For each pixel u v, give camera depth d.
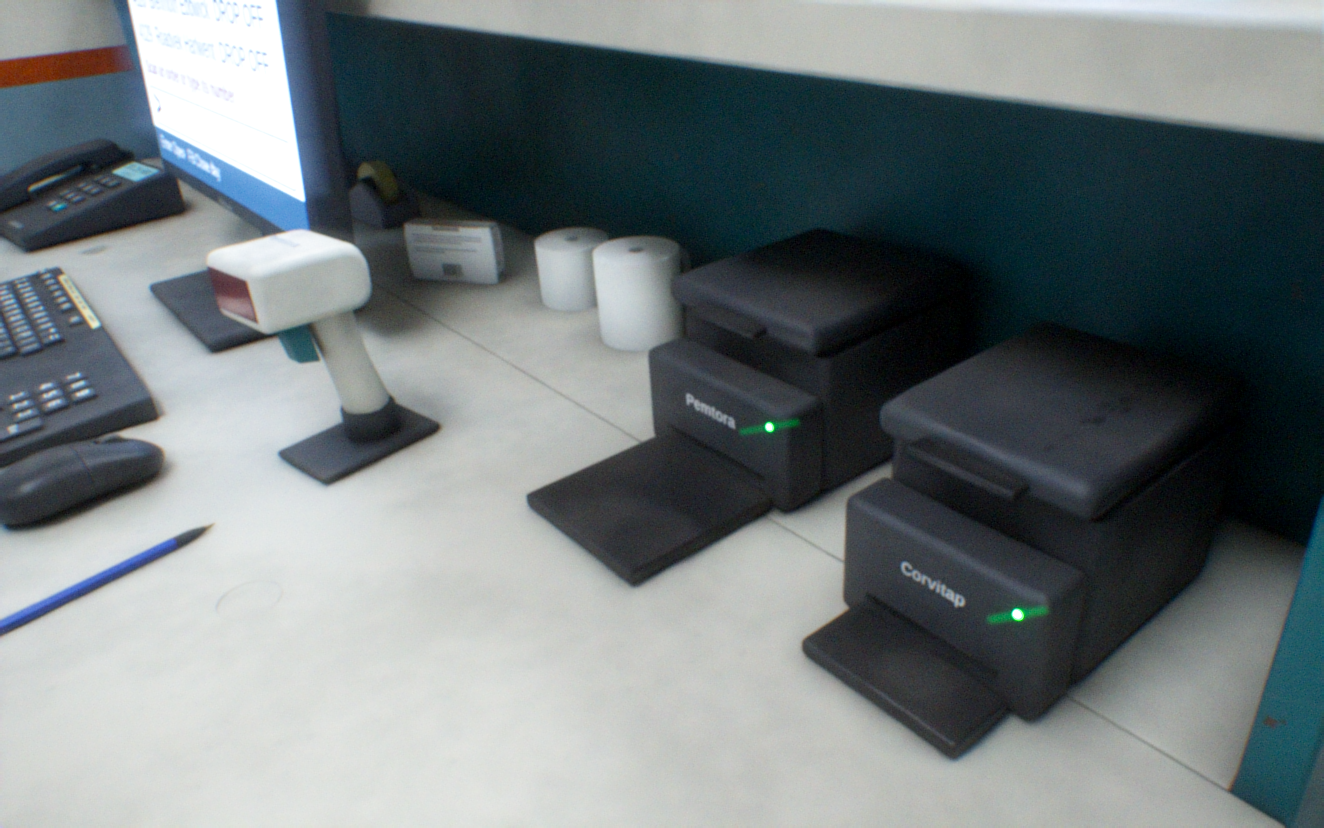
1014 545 0.454
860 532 0.496
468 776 0.446
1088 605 0.447
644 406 0.756
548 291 0.940
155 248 1.189
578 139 1.009
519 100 1.074
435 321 0.933
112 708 0.496
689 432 0.664
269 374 0.846
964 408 0.475
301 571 0.591
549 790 0.436
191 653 0.530
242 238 1.207
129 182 1.280
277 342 0.908
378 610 0.554
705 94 0.833
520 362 0.840
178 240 1.213
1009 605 0.433
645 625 0.531
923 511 0.482
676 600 0.548
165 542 0.613
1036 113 0.601
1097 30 0.331
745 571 0.568
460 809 0.430
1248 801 0.412
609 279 0.825
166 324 0.964
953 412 0.473
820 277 0.643
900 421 0.480
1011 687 0.450
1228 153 0.523
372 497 0.661
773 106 0.775
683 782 0.436
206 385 0.833
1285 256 0.518
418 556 0.598
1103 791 0.420
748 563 0.574
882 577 0.495
